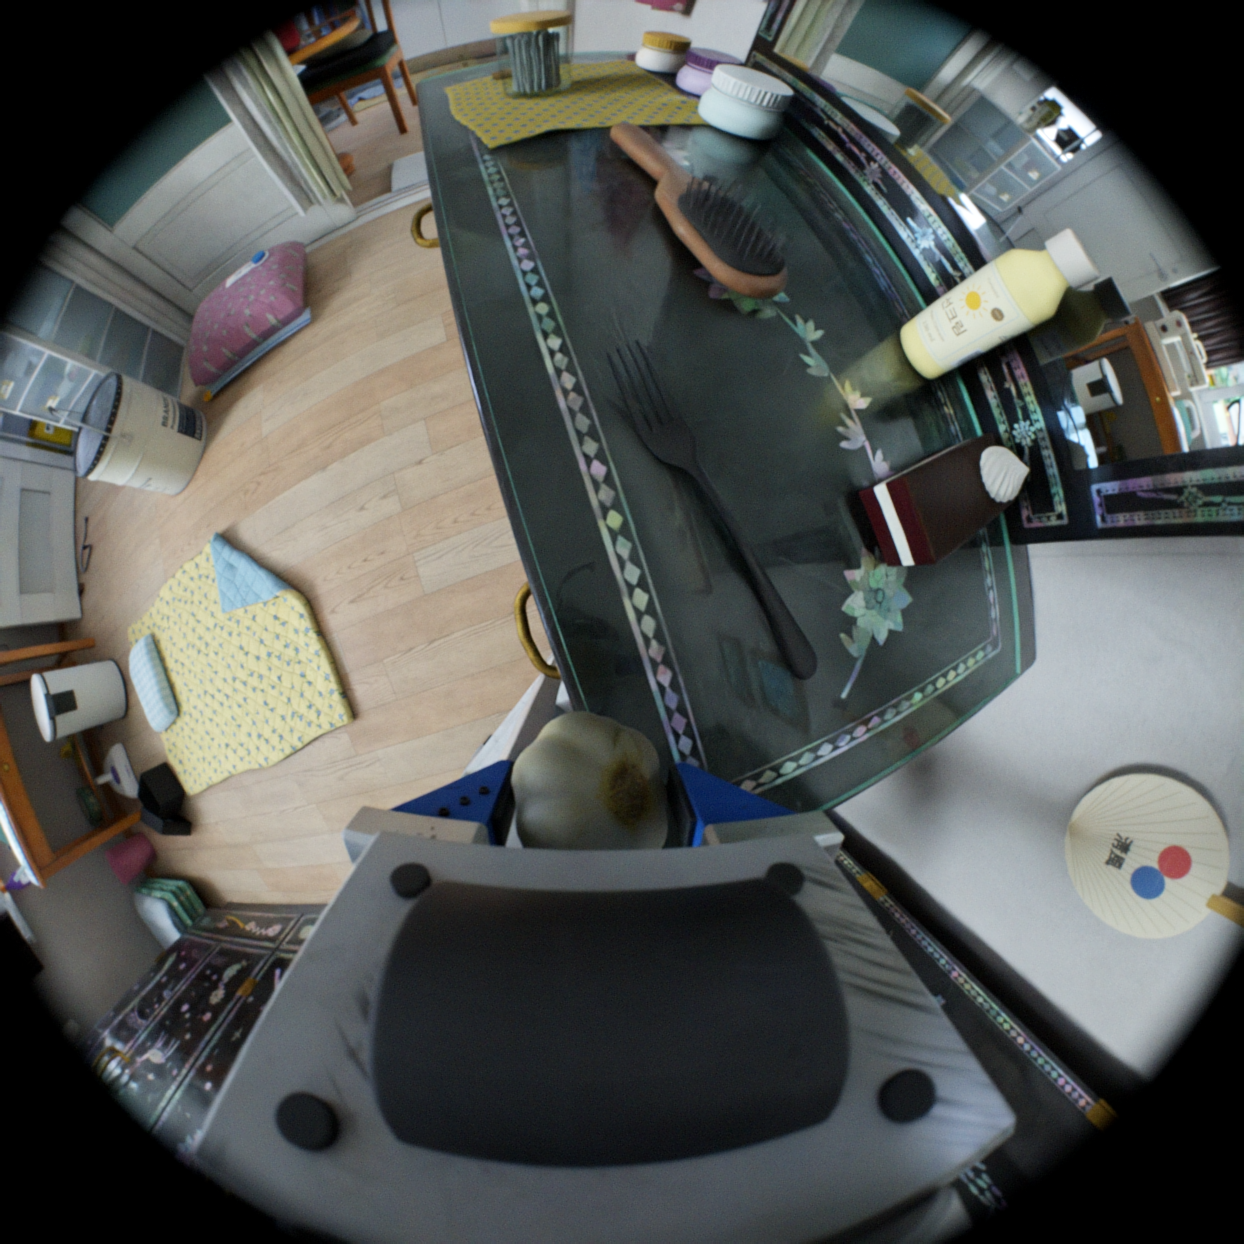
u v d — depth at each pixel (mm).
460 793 83
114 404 298
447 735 883
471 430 820
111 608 661
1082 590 182
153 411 446
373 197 649
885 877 602
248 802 822
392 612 841
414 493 819
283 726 810
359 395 768
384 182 641
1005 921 271
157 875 757
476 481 835
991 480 155
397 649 850
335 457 780
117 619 673
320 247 657
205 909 741
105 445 320
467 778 91
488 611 868
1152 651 115
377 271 716
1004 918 274
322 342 726
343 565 813
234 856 824
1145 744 119
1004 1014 171
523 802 83
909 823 512
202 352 519
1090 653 182
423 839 50
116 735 696
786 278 167
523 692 895
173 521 701
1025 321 98
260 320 577
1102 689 170
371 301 731
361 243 685
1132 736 134
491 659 879
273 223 464
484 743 834
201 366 550
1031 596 243
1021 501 197
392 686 856
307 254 652
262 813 832
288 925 703
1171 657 96
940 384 204
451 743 886
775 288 166
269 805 834
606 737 94
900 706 221
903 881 537
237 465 729
